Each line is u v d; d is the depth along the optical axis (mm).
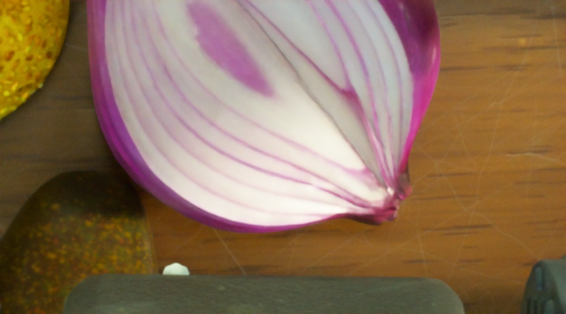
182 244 351
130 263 325
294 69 303
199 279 121
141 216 331
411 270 348
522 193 344
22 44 322
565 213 344
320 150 303
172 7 296
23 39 321
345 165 305
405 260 348
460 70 341
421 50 289
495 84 341
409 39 285
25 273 318
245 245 350
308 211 301
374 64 291
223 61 298
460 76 341
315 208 302
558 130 341
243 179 297
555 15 338
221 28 299
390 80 291
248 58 300
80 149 350
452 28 340
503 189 344
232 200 295
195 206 292
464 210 346
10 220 353
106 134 300
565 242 345
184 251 351
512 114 342
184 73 295
